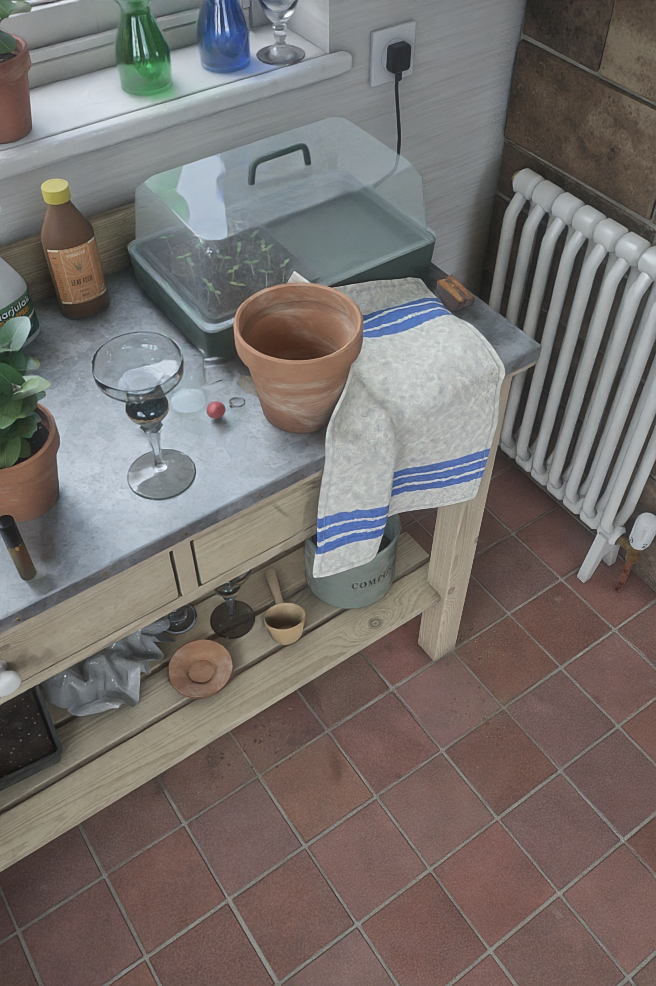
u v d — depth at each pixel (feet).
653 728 5.504
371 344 3.731
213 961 4.636
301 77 4.248
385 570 5.045
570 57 4.790
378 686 5.695
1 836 4.339
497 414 3.945
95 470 3.392
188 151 4.252
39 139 3.789
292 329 3.549
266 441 3.495
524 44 4.990
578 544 6.457
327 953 4.660
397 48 4.460
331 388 3.333
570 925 4.751
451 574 5.054
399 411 3.579
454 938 4.708
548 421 5.793
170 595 3.579
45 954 4.658
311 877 4.915
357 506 3.710
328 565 3.850
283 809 5.171
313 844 5.035
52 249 3.714
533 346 3.879
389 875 4.923
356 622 5.154
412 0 4.447
